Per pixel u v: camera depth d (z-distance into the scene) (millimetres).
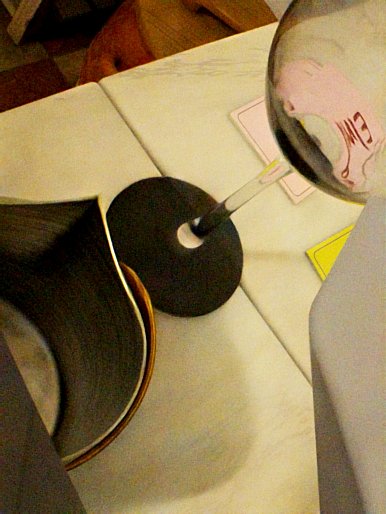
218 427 302
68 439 229
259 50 398
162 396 289
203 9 1080
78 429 223
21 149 280
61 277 223
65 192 288
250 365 324
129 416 182
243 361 322
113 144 312
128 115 323
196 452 291
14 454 73
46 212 194
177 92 347
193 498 283
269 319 342
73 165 294
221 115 362
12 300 254
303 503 319
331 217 394
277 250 359
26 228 203
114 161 309
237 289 333
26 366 253
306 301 361
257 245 351
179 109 344
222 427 303
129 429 274
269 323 343
